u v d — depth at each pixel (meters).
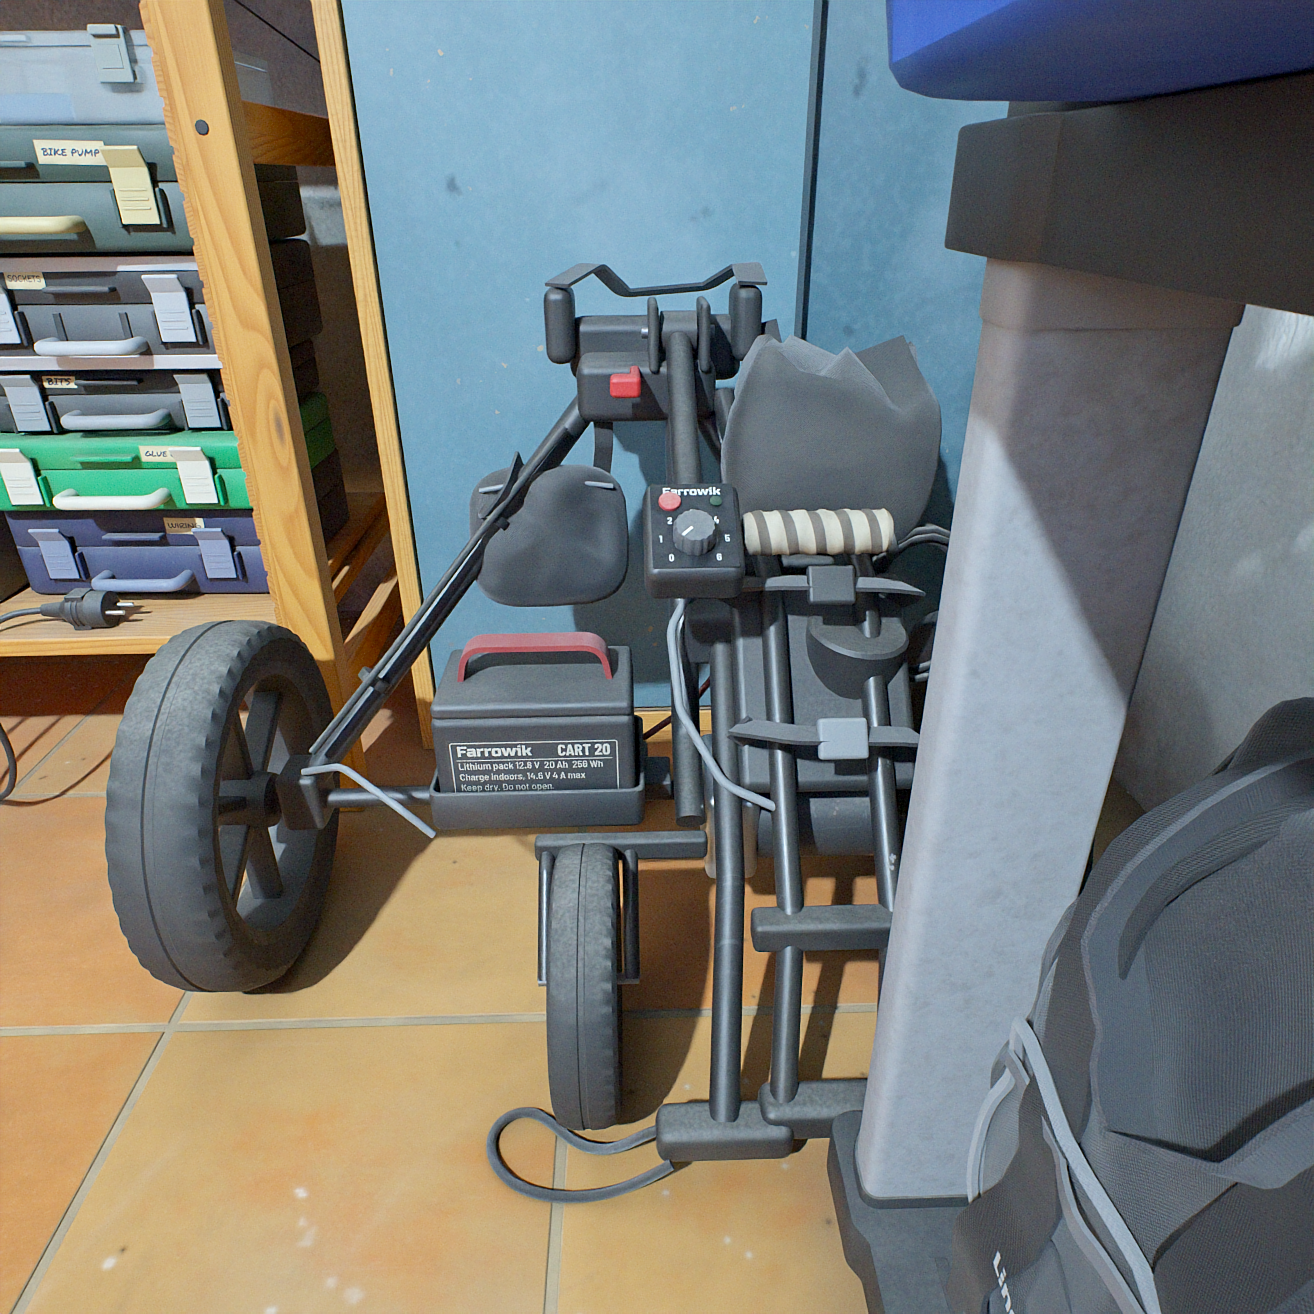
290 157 0.836
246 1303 0.552
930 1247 0.510
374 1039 0.722
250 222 0.716
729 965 0.624
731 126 0.803
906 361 0.697
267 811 0.737
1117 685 0.371
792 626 0.696
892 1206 0.528
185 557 0.945
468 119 0.795
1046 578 0.347
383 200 0.822
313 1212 0.600
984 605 0.352
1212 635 0.860
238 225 0.715
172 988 0.769
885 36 0.790
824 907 0.632
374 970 0.785
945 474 0.974
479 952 0.802
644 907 0.850
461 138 0.801
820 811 0.698
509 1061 0.703
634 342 0.756
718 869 0.647
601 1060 0.556
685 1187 0.613
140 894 0.609
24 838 0.948
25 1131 0.654
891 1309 0.482
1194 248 0.200
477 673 0.682
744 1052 0.708
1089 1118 0.300
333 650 0.892
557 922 0.579
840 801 0.701
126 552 0.943
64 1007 0.752
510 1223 0.593
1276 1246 0.215
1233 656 0.829
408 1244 0.582
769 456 0.685
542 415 0.915
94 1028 0.735
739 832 0.655
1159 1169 0.266
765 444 0.684
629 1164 0.628
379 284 0.860
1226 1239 0.231
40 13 1.071
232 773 0.734
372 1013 0.744
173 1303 0.552
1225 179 0.189
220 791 0.731
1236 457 0.817
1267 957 0.246
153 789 0.608
